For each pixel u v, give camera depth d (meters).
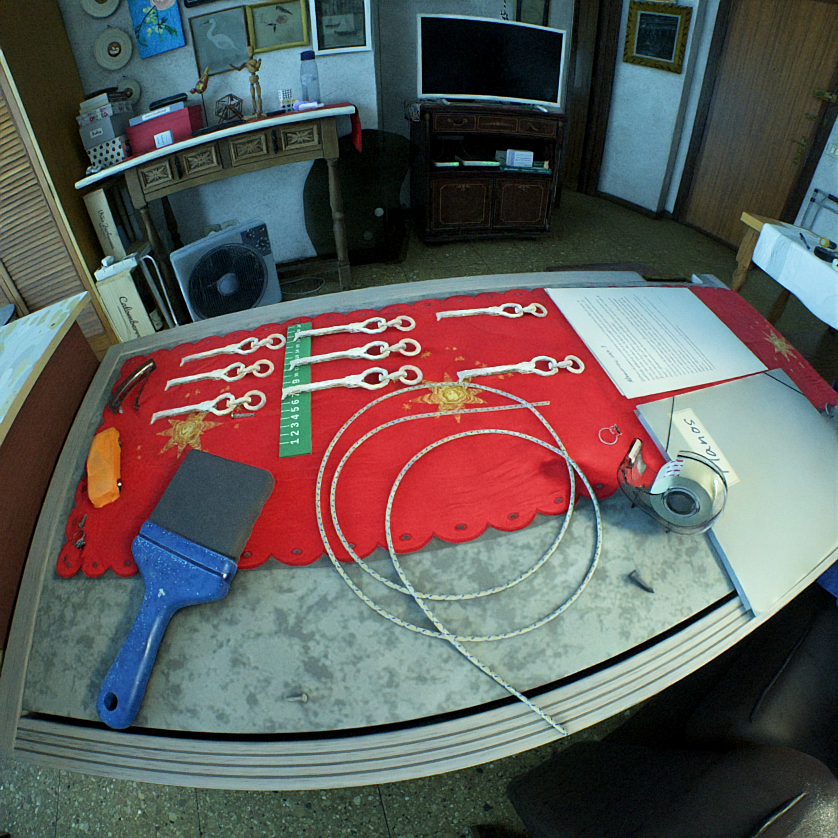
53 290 1.079
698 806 0.137
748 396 0.372
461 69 1.303
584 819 0.224
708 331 0.469
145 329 1.335
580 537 0.284
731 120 1.749
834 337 0.773
